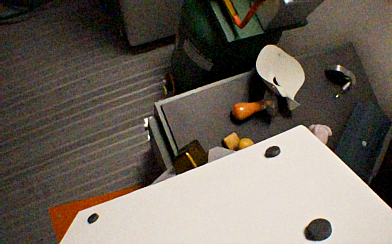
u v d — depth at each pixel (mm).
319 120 544
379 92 610
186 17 667
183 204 87
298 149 86
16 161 1073
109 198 1136
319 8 696
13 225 1027
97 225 98
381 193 548
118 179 1171
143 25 988
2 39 1130
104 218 101
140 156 1211
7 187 1045
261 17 574
